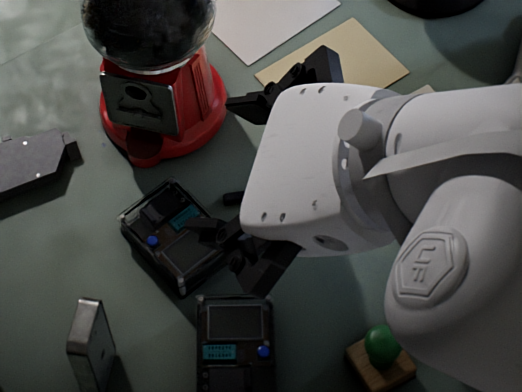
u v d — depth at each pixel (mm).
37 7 1456
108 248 1170
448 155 512
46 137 1244
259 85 1289
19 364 1096
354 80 1280
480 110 528
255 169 686
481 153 506
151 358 1088
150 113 1180
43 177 1213
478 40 1304
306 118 662
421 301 471
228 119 1262
